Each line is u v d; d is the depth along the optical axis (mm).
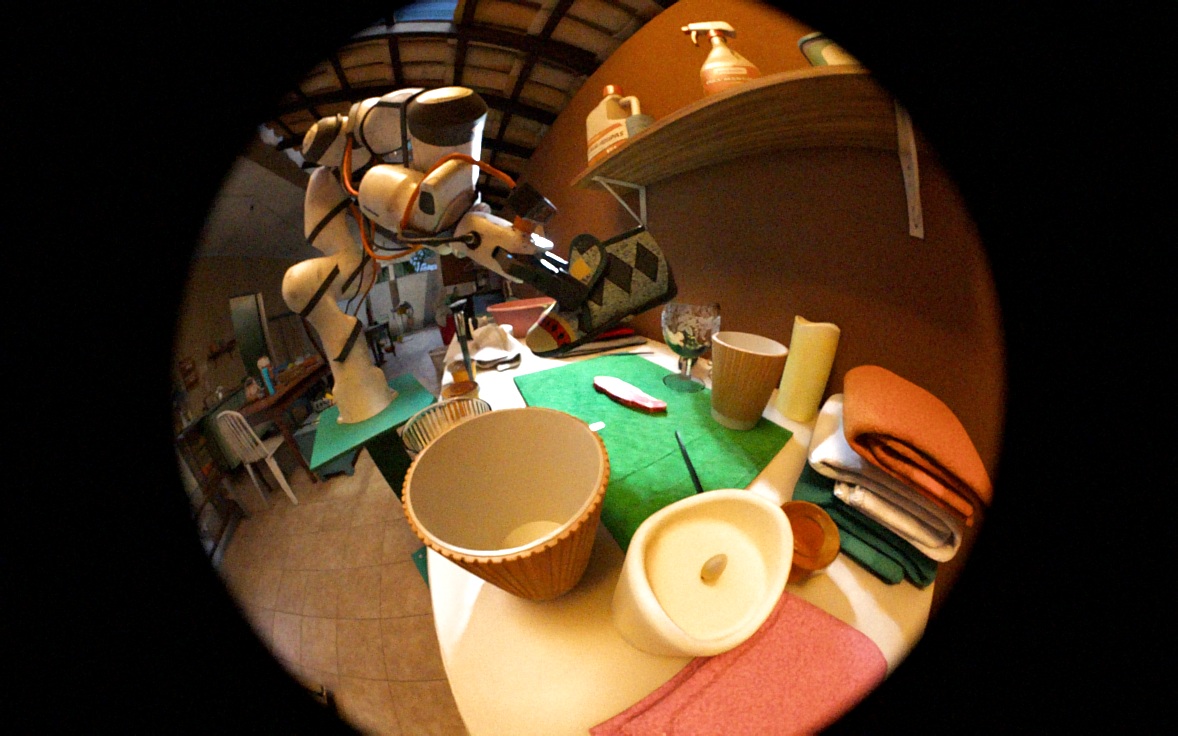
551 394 392
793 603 66
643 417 321
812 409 262
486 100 661
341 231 270
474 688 54
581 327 259
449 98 108
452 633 87
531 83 620
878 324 183
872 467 97
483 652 79
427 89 100
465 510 131
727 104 143
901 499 65
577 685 65
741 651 58
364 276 364
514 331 895
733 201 343
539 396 388
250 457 491
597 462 111
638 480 221
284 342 1897
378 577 610
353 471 1192
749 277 381
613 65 350
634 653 84
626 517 183
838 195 165
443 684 282
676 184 441
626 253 248
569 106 644
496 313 865
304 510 749
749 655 54
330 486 1018
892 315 156
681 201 452
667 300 276
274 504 636
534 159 1137
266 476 803
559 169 904
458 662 68
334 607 355
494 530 155
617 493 208
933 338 95
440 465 118
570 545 79
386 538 820
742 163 283
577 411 343
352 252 315
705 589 71
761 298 372
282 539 468
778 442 242
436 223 188
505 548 156
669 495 200
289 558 404
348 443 320
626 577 67
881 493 83
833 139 105
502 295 2708
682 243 500
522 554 64
